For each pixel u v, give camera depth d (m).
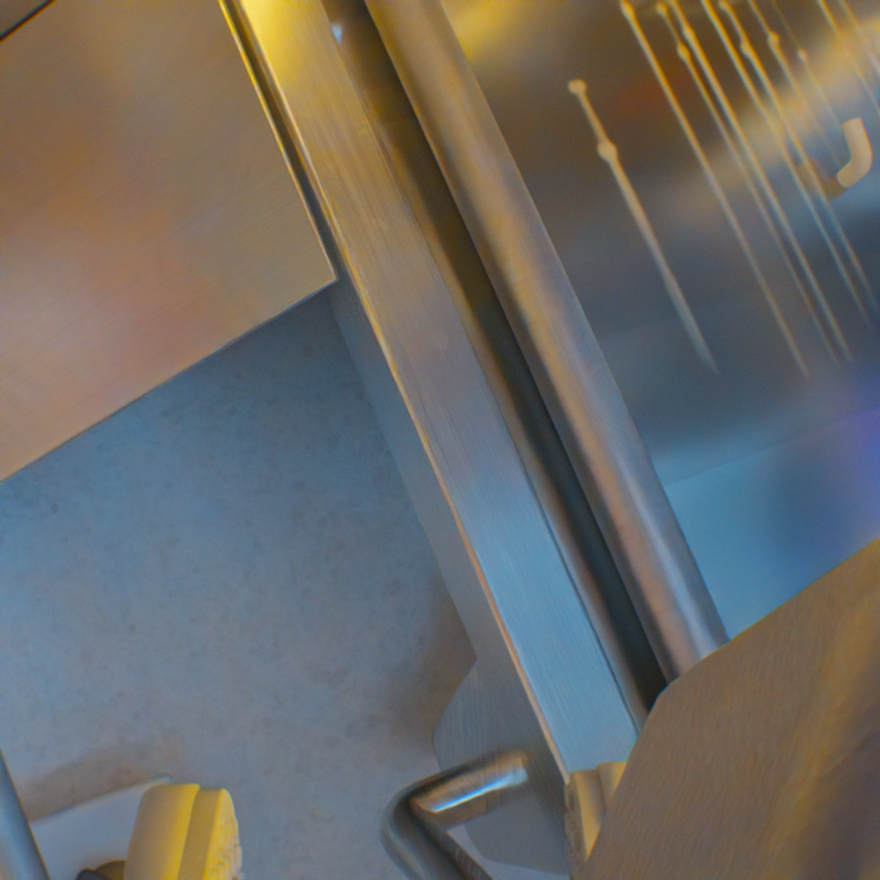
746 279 0.740
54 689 0.785
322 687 0.826
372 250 0.659
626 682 0.655
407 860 0.659
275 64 0.675
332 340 0.893
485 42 0.741
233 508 0.844
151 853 0.181
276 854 0.790
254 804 0.795
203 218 0.685
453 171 0.684
